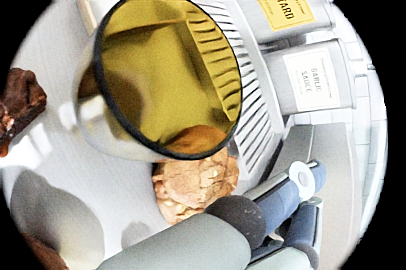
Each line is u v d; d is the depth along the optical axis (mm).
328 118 411
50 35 83
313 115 443
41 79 84
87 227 102
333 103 222
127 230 125
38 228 73
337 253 97
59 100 96
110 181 121
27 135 77
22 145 74
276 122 293
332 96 218
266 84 271
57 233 84
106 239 111
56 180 91
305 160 259
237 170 193
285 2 186
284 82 269
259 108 291
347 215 126
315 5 155
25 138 76
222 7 227
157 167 149
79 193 103
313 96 244
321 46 194
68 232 90
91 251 100
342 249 96
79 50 104
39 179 82
